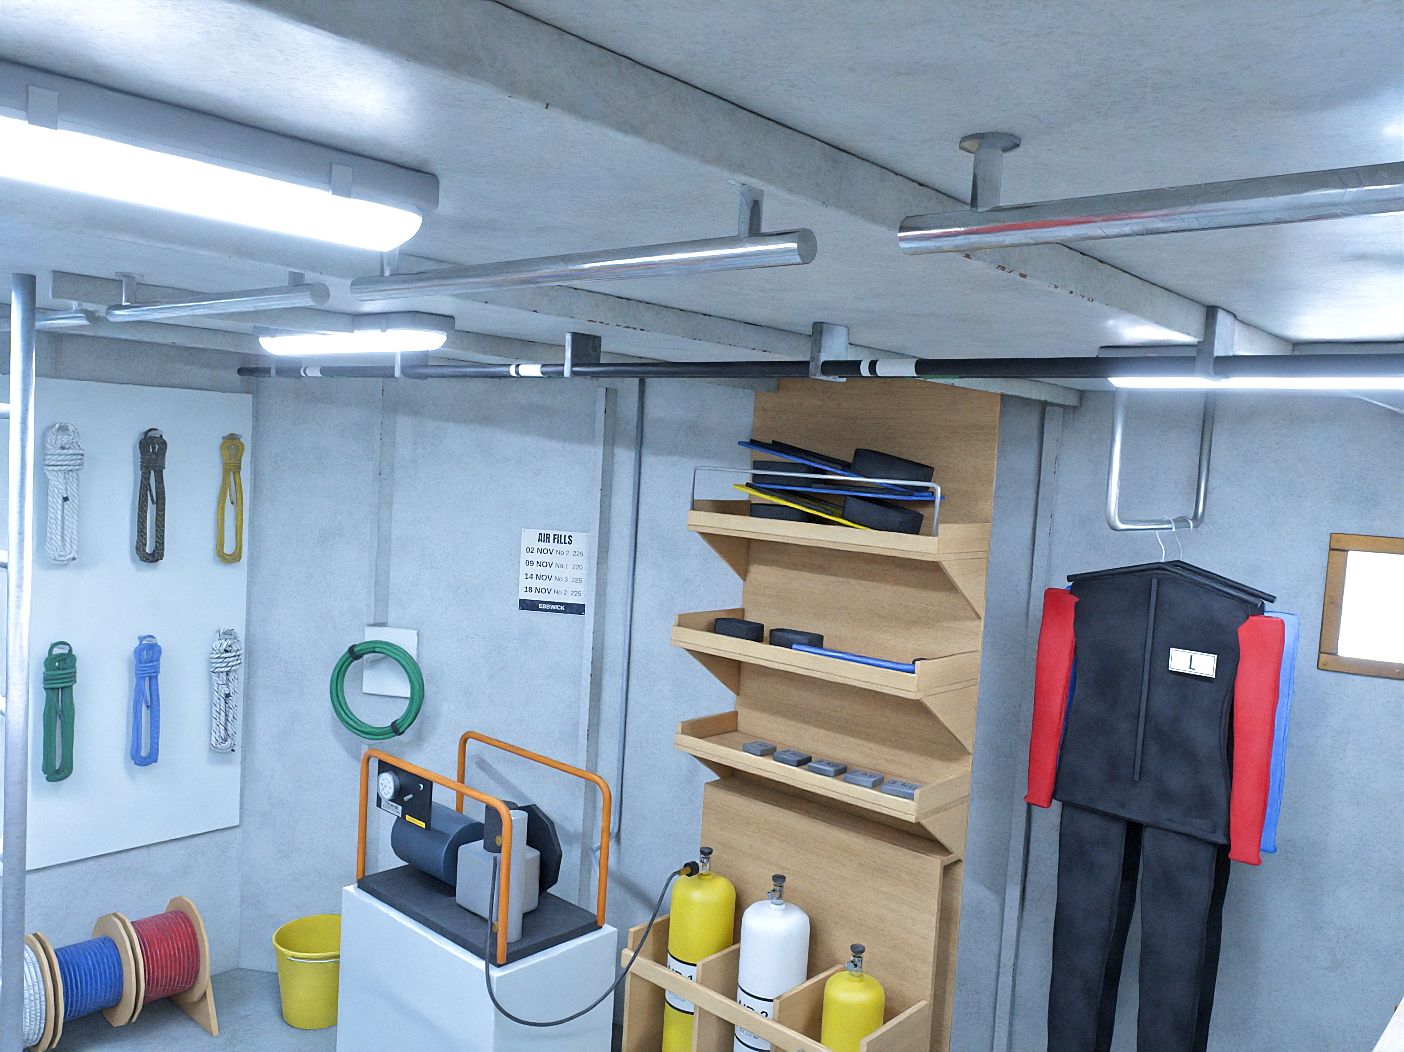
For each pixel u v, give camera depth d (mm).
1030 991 3074
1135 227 690
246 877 3683
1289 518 2744
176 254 1516
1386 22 532
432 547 3511
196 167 812
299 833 3643
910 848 2774
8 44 687
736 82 675
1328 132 701
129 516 3298
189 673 3476
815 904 2957
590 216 1097
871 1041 2535
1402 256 1054
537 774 3503
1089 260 1139
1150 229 686
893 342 2072
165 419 3350
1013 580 3042
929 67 630
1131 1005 2955
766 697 3213
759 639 3036
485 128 808
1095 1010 2689
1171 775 2543
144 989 3162
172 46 672
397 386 3496
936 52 606
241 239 1234
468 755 3535
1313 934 2754
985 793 3094
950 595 2810
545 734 3491
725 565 3304
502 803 2758
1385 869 2679
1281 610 2760
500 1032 2751
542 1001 2848
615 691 3438
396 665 3537
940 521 2826
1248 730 2435
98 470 3222
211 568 3497
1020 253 1025
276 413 3565
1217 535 2819
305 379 3543
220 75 722
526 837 2855
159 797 3442
